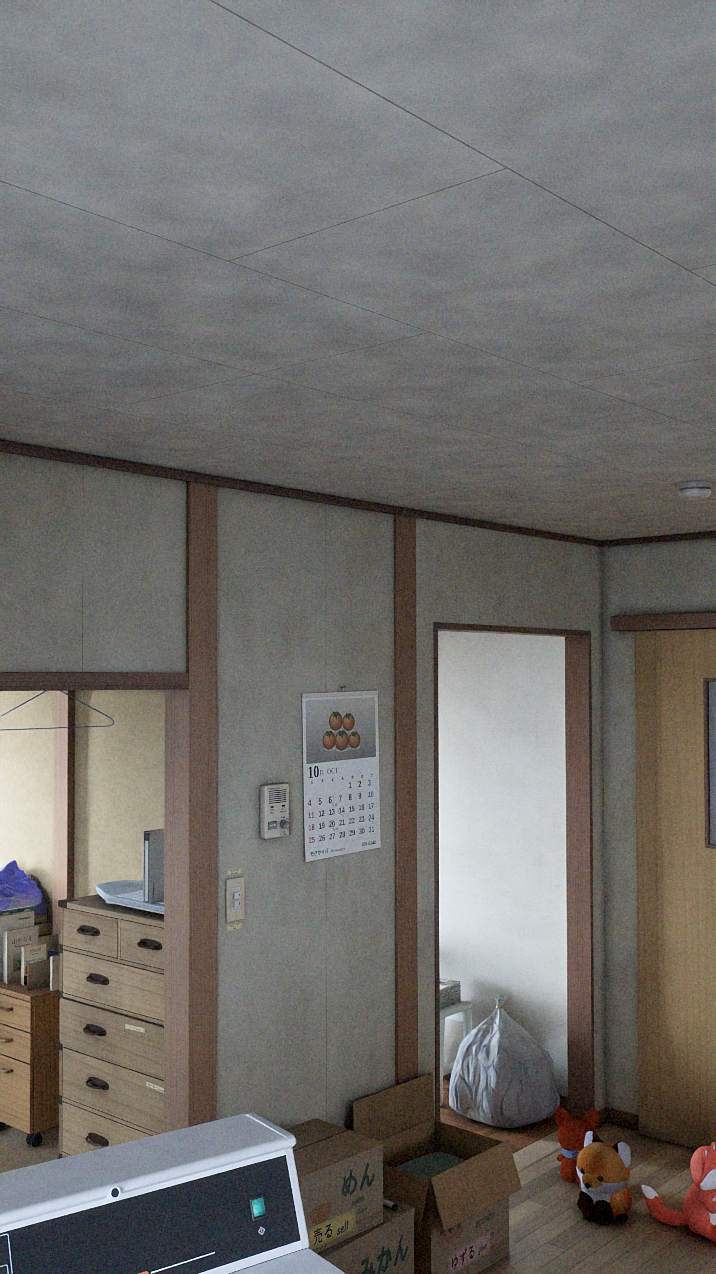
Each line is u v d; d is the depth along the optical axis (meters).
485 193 1.424
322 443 2.937
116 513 3.158
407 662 4.046
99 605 3.111
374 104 1.203
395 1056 3.977
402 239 1.573
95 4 1.024
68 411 2.580
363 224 1.521
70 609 3.044
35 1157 4.621
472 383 2.342
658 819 4.801
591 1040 4.894
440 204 1.457
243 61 1.119
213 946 3.368
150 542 3.242
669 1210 4.043
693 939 4.694
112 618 3.142
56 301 1.829
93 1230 1.768
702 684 4.689
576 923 4.949
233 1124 2.034
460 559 4.284
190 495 3.336
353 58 1.114
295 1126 3.521
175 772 3.350
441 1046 5.179
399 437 2.865
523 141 1.287
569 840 4.978
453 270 1.693
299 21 1.051
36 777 5.407
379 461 3.181
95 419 2.660
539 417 2.648
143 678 3.202
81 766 5.190
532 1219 4.082
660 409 2.572
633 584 4.943
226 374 2.269
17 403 2.505
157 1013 4.142
